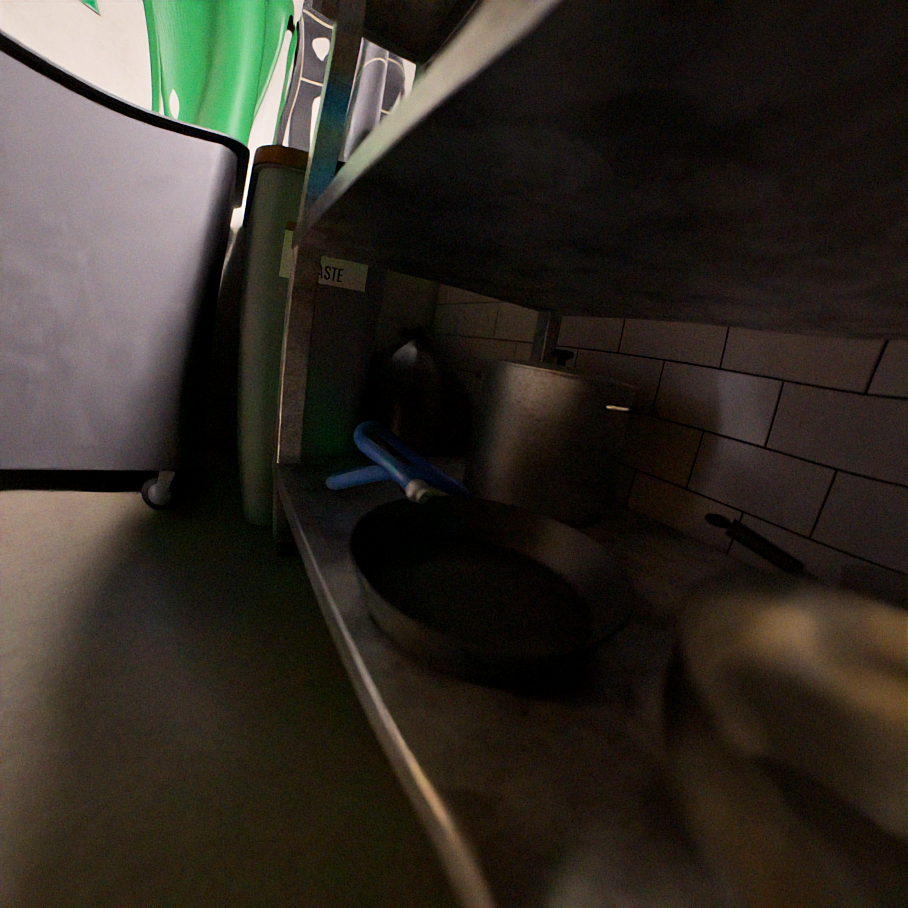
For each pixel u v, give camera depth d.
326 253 0.529
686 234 0.241
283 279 0.581
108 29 0.667
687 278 0.338
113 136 0.423
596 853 0.131
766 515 0.468
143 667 0.337
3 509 0.525
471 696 0.220
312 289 0.520
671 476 0.603
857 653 0.187
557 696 0.226
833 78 0.103
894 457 0.347
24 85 0.382
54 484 0.645
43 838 0.211
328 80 0.432
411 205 0.300
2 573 0.400
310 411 0.677
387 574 0.333
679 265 0.309
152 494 0.647
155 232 0.492
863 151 0.126
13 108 0.383
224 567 0.553
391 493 0.533
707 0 0.088
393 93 0.967
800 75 0.103
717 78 0.107
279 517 0.593
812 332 0.380
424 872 0.220
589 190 0.216
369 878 0.212
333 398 0.691
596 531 0.513
